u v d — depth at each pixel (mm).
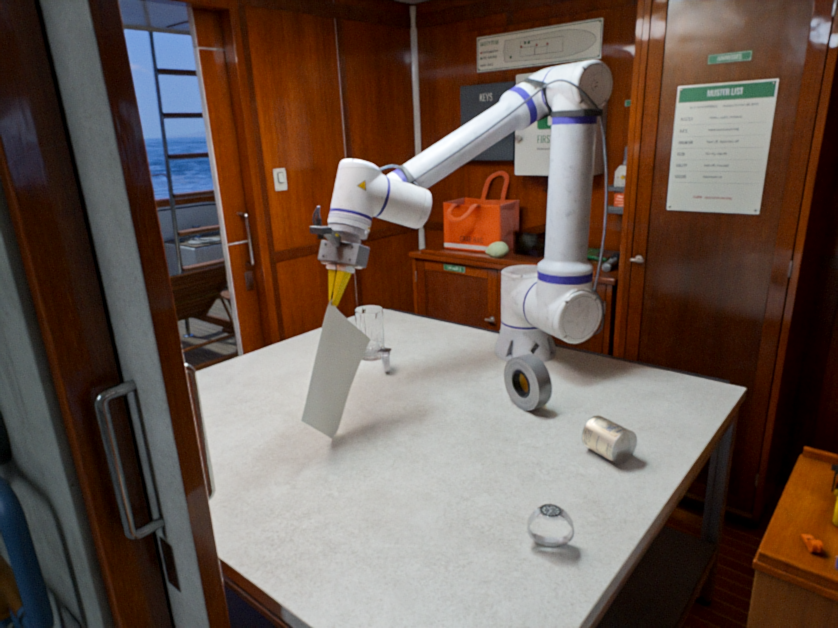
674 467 1292
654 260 2089
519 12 2633
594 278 2226
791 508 1233
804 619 1066
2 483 856
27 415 851
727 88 1807
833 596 1020
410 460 1359
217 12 2296
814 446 2324
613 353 2279
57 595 1044
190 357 4111
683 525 2220
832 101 1707
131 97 661
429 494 1230
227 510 1206
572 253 1629
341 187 1352
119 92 651
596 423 1336
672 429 1449
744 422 2037
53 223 725
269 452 1418
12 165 683
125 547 870
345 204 1343
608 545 1063
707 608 1845
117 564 865
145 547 894
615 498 1194
